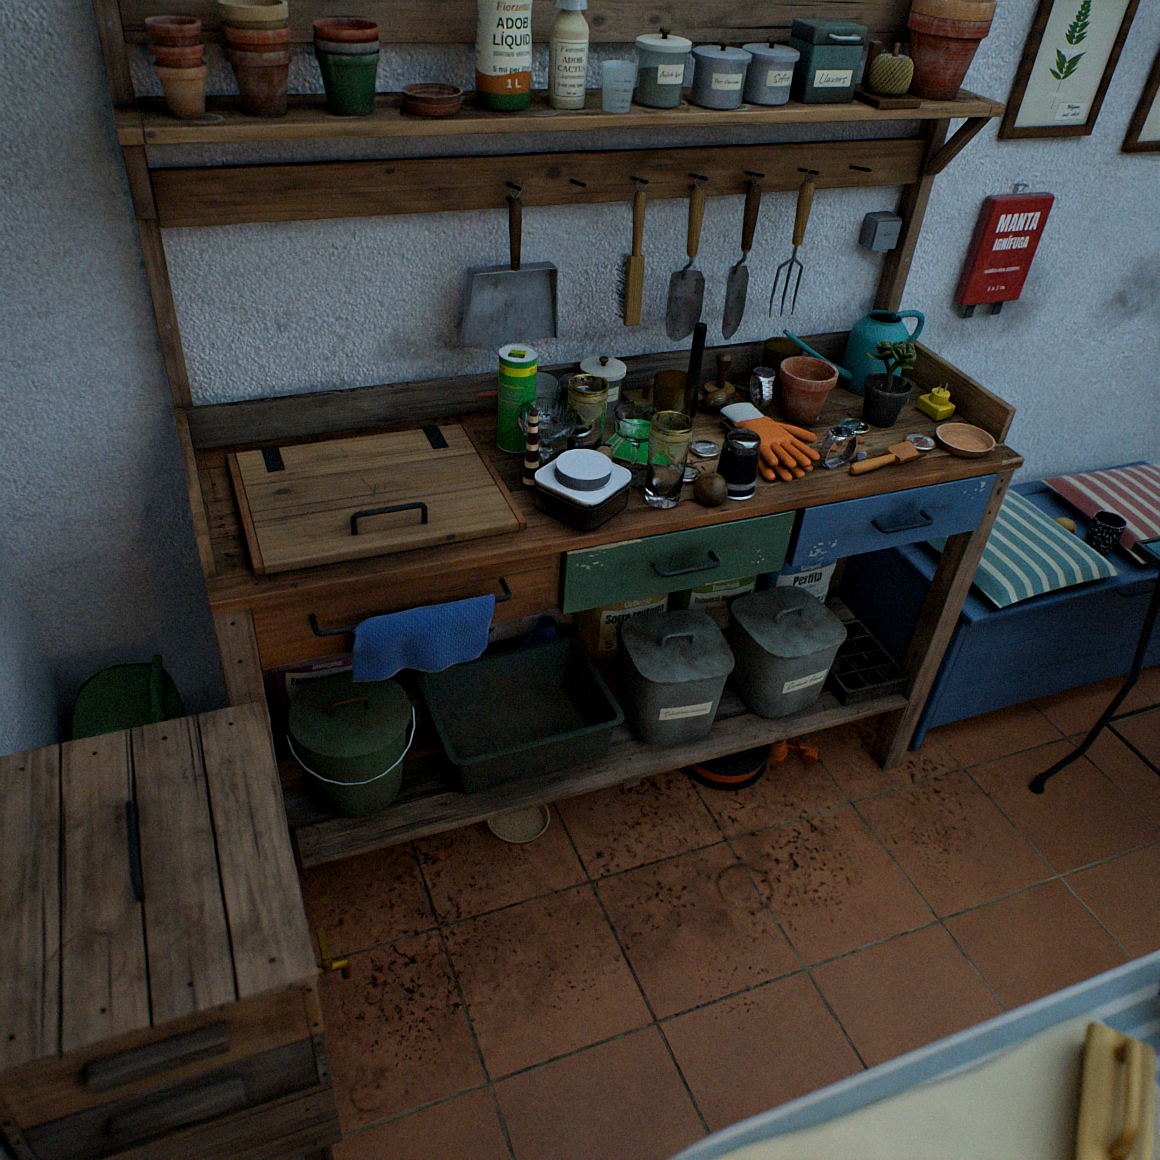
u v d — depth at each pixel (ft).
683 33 5.501
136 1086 3.669
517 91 4.944
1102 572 7.583
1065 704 8.775
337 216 5.332
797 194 6.483
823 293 7.037
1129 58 6.825
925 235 7.069
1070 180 7.263
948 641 7.250
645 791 7.683
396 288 5.854
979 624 7.450
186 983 3.588
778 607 7.173
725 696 7.385
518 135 5.592
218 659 6.959
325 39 4.521
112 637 6.531
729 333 6.619
